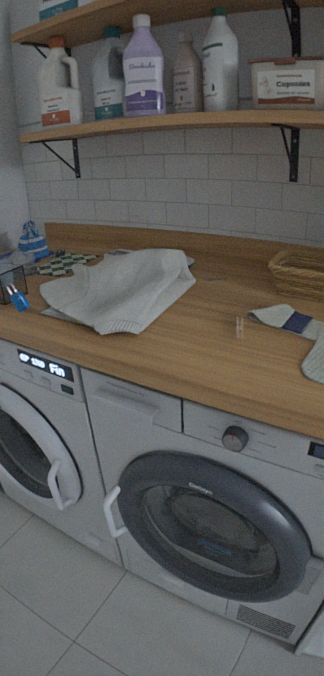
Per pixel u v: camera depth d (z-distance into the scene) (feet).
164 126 2.810
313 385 1.783
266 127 3.028
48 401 2.902
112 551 3.671
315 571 2.088
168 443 2.373
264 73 2.265
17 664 2.761
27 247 3.875
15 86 4.126
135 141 3.703
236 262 3.527
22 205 4.801
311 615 2.497
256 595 2.458
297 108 2.268
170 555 2.891
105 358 2.118
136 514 2.791
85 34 3.101
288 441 1.871
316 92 2.145
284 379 1.842
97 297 2.688
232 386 1.813
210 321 2.442
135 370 2.036
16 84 4.104
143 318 2.287
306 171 3.031
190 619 3.251
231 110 2.645
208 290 2.918
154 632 3.139
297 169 3.055
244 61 2.846
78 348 2.206
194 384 1.865
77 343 2.249
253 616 2.923
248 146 3.182
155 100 2.815
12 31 3.766
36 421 2.980
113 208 4.212
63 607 3.359
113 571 3.760
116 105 3.145
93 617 3.276
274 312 2.427
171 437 2.333
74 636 3.081
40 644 2.976
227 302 2.702
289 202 3.229
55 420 2.978
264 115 2.308
